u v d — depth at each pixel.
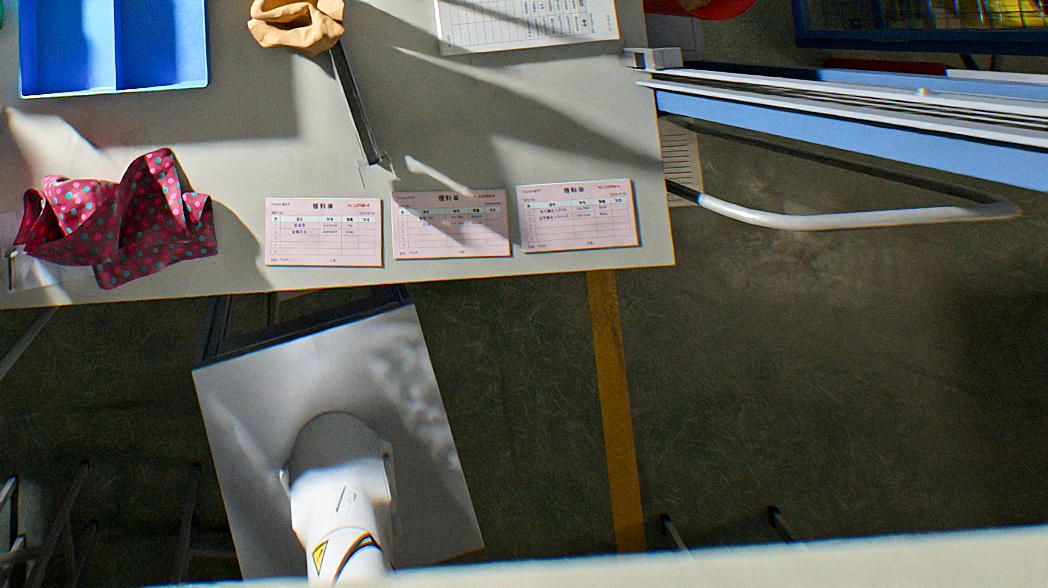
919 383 1.494
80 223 0.591
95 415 1.482
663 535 1.455
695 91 0.585
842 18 1.434
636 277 1.520
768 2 1.597
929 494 1.467
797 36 1.550
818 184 1.546
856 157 1.554
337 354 0.674
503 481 1.468
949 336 1.506
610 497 1.464
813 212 1.538
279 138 0.676
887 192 1.544
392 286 0.746
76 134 0.676
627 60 0.678
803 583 0.075
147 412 1.483
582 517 1.459
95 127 0.677
